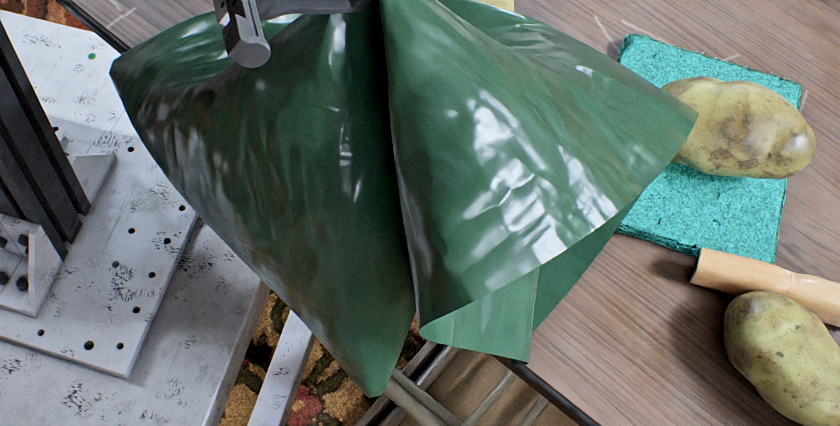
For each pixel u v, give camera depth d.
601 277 0.596
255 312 0.897
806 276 0.571
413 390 1.255
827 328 0.586
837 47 0.693
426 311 0.454
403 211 0.464
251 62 0.360
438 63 0.445
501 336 0.510
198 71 0.587
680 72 0.661
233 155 0.523
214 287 0.873
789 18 0.704
